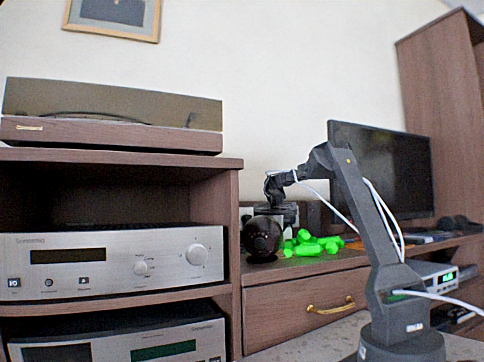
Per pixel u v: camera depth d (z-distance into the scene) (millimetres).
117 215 890
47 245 444
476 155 1253
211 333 564
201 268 567
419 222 1534
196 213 904
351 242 1024
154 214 944
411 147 1374
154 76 997
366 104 1506
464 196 1306
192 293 554
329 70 1400
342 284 712
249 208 1056
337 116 1398
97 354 462
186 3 1073
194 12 1087
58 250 450
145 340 504
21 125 440
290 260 732
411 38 1563
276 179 811
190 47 1069
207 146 598
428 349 336
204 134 597
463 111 1306
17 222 533
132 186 919
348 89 1451
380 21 1647
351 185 488
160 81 1006
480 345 454
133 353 490
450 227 1176
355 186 490
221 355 569
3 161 422
